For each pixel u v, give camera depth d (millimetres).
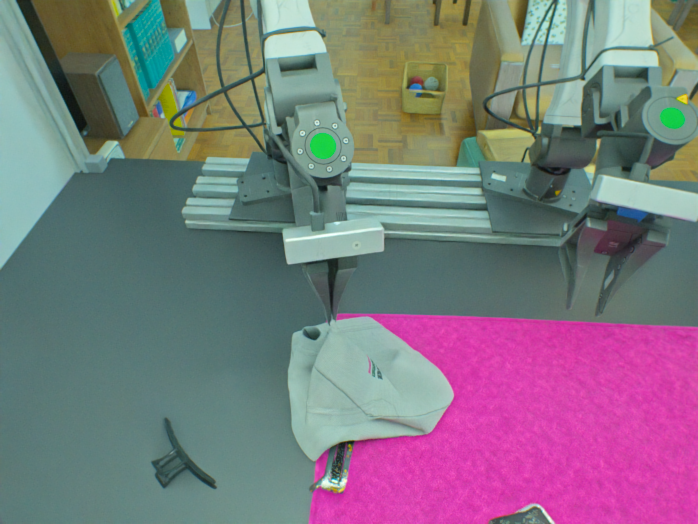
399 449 574
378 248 431
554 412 605
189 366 658
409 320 704
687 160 2360
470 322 701
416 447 575
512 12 2361
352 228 423
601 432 587
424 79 2859
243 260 795
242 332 696
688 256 795
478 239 813
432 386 601
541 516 512
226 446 582
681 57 1838
